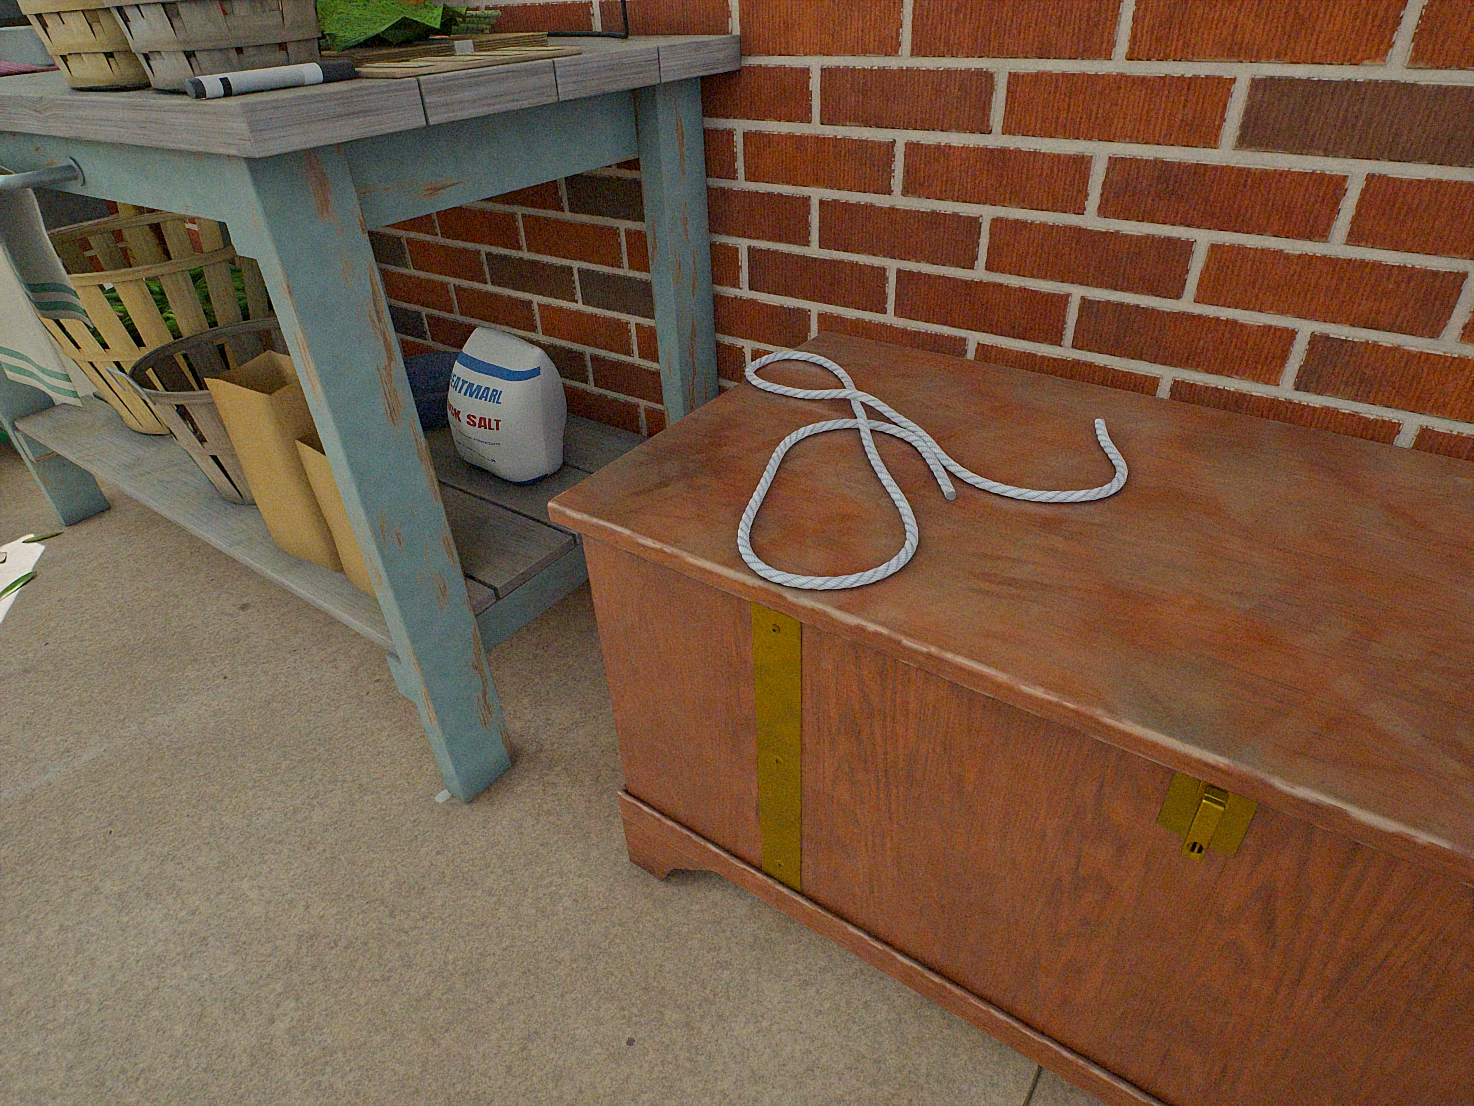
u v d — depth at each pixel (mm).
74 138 735
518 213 1312
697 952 883
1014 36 800
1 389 1511
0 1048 822
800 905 797
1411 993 464
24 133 864
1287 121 711
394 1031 826
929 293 979
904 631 538
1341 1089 528
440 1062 800
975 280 940
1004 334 951
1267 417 834
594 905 933
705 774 795
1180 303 833
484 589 1038
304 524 1058
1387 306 733
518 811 1044
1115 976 600
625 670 786
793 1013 827
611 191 1180
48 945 914
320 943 907
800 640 619
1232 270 790
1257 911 499
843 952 877
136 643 1348
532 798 1060
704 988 851
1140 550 600
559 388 1195
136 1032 832
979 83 838
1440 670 488
